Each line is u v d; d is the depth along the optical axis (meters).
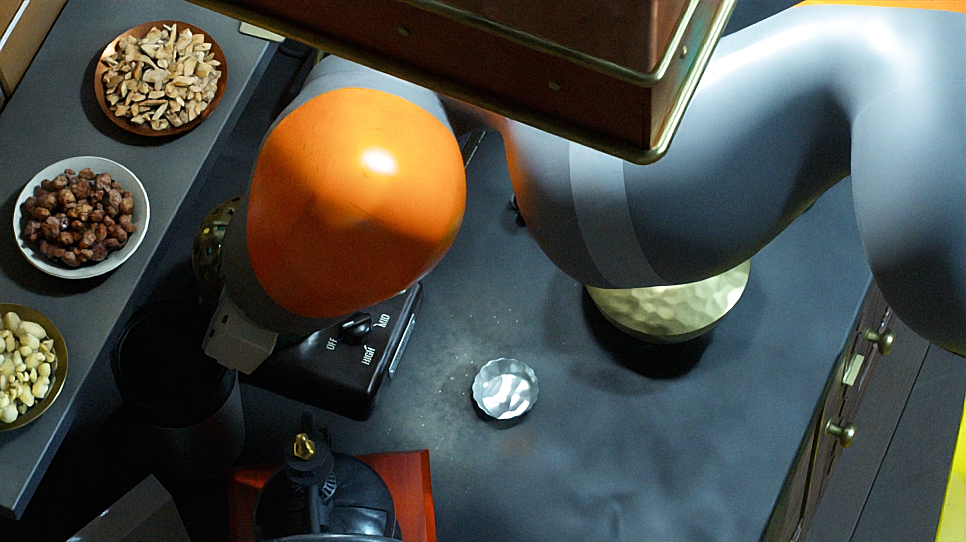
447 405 2.037
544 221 1.517
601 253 1.511
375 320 2.031
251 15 1.331
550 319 2.064
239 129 2.151
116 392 2.054
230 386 1.894
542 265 2.085
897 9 1.449
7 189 1.737
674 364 2.043
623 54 1.227
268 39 1.776
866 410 2.991
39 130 1.755
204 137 1.747
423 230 1.567
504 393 2.038
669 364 2.043
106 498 2.016
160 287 2.092
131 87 1.746
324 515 1.715
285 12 1.322
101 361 1.692
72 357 1.682
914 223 1.392
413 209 1.560
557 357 2.050
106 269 1.690
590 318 2.063
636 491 1.999
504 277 2.082
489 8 1.242
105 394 2.054
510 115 1.302
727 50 1.490
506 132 1.554
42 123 1.757
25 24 1.751
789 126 1.475
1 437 1.660
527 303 2.071
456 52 1.282
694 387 2.033
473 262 2.089
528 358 2.051
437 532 1.992
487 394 2.038
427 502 1.871
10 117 1.761
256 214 1.618
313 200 1.557
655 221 1.485
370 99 1.599
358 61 1.320
